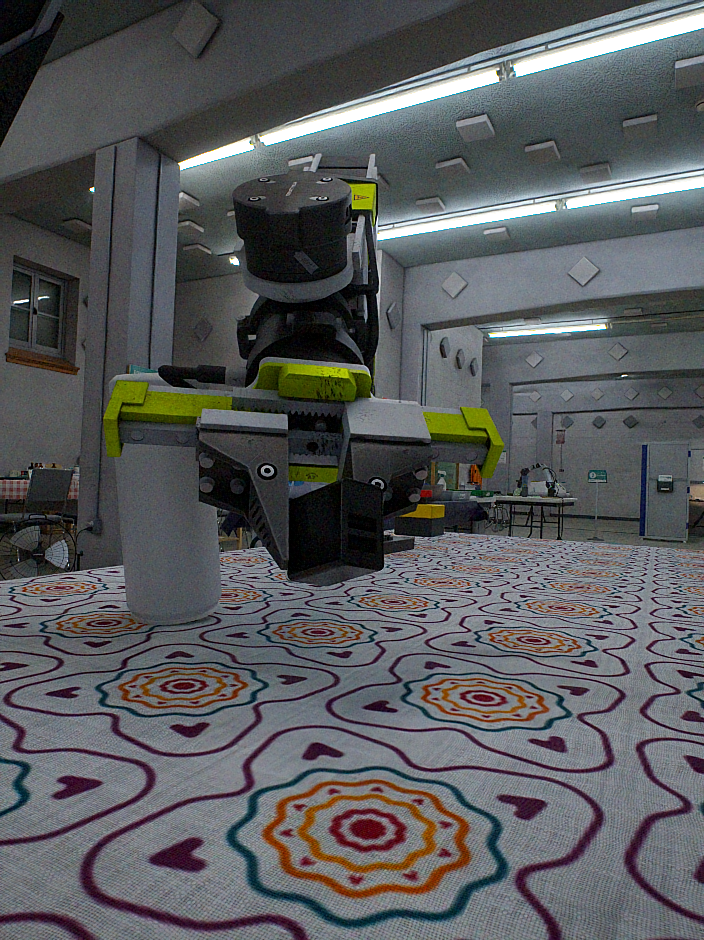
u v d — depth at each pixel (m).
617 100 5.134
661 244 7.705
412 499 0.285
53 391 8.538
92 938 0.114
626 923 0.123
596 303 8.272
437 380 10.797
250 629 0.357
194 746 0.199
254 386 0.292
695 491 11.787
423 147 6.001
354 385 0.283
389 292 8.949
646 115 5.321
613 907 0.128
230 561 0.642
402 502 0.288
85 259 8.937
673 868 0.142
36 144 4.948
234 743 0.202
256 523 0.253
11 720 0.212
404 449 0.271
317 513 0.227
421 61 3.692
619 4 3.213
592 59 4.652
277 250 0.302
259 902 0.126
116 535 4.343
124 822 0.153
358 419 0.279
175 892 0.128
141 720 0.218
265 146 6.089
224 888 0.130
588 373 13.268
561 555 0.822
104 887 0.128
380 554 0.220
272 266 0.317
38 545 4.035
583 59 4.657
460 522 4.035
